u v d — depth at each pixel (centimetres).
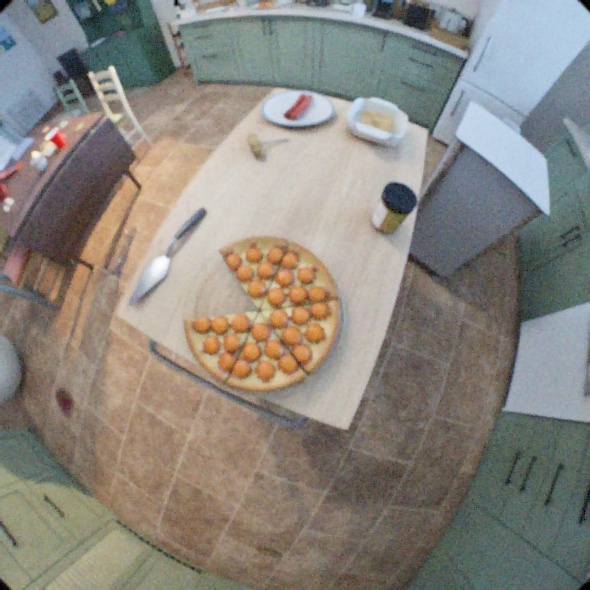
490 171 57.9
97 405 116.5
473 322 127.7
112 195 159.5
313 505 102.7
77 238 110.8
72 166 86.1
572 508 33.0
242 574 85.5
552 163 97.3
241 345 37.6
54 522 55.3
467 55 84.0
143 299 43.2
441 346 124.8
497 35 60.0
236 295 41.4
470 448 106.8
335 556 90.4
